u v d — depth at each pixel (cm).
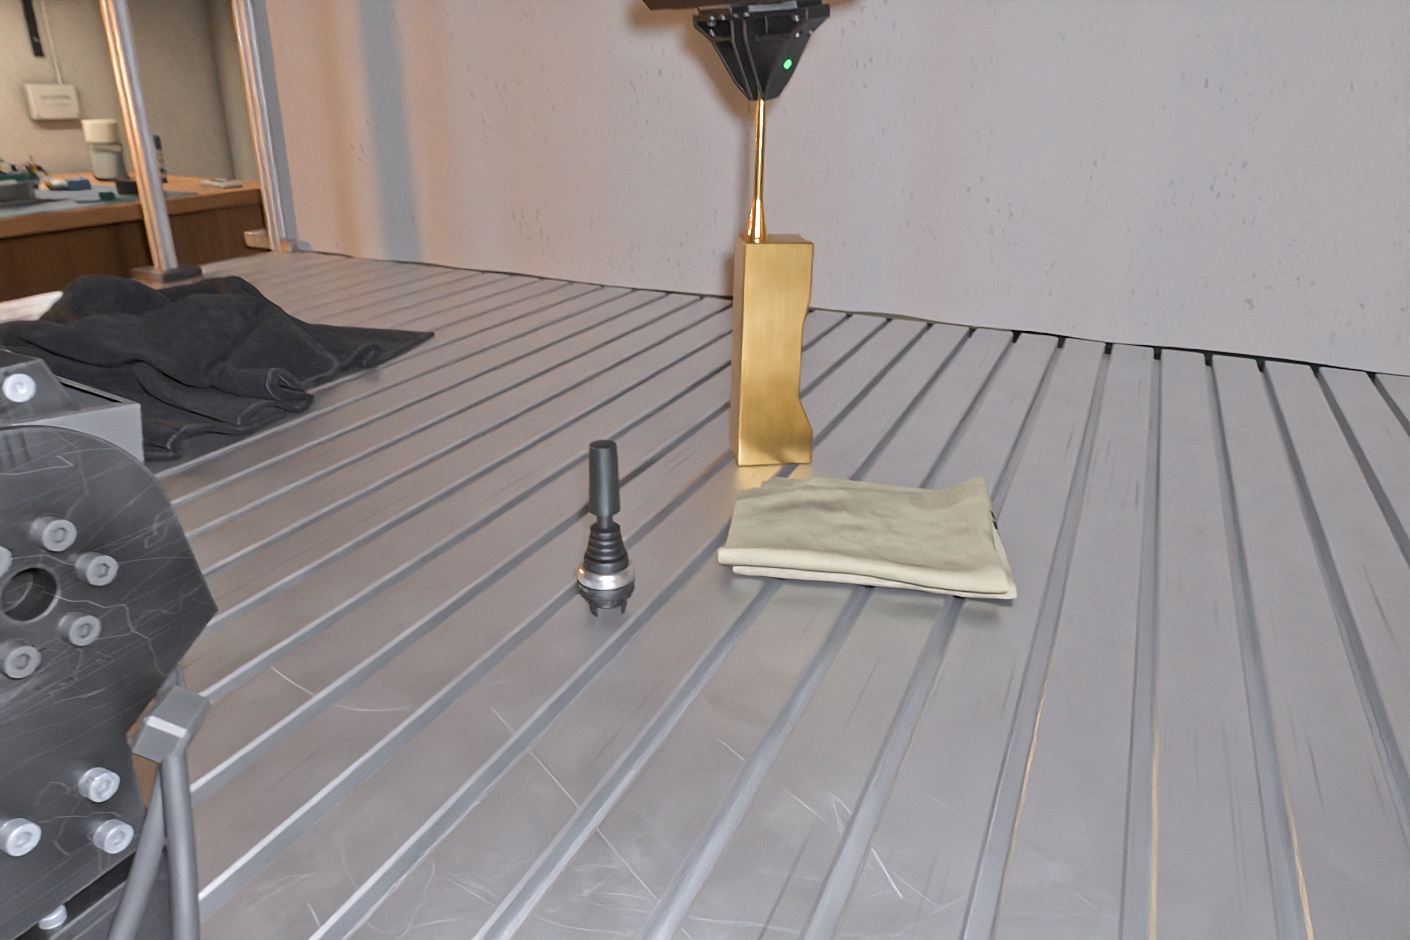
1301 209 91.9
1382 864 34.2
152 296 84.6
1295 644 47.5
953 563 52.1
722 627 48.1
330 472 66.7
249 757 39.3
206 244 195.3
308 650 45.7
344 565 53.5
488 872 33.2
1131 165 95.3
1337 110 88.1
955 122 101.5
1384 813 36.6
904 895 32.6
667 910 32.6
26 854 21.9
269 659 45.6
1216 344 98.9
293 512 59.8
